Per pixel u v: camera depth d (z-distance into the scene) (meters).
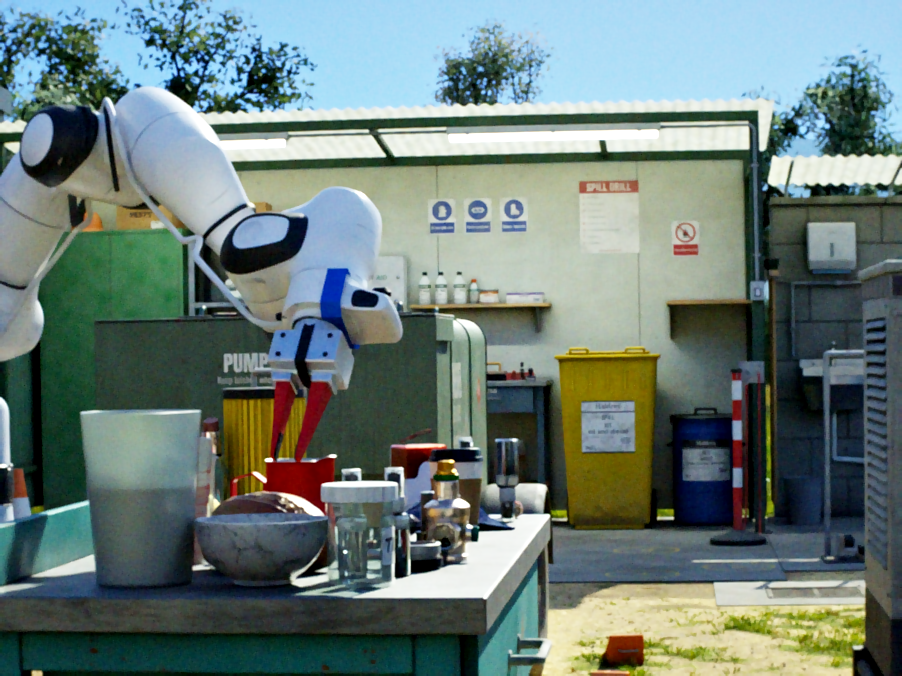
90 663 2.079
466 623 2.013
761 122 12.453
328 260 2.427
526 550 2.536
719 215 13.216
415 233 13.447
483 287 13.406
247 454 2.876
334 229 2.447
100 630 2.056
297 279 2.427
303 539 2.099
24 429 13.208
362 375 5.975
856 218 13.133
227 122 12.453
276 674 2.093
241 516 2.203
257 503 2.251
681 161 13.234
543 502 6.742
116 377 6.060
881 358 6.101
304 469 2.453
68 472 13.297
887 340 5.907
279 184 13.541
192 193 2.623
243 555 2.090
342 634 2.030
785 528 12.413
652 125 12.130
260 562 2.093
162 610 2.048
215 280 2.589
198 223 2.643
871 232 13.124
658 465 13.309
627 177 13.277
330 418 5.990
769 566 10.292
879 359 6.135
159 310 13.195
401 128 12.349
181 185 2.618
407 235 13.453
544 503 7.092
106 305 13.235
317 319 2.401
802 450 13.218
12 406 12.975
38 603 2.063
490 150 13.370
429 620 2.017
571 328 13.348
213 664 2.064
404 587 2.104
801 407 13.209
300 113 12.240
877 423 6.339
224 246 2.491
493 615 2.085
